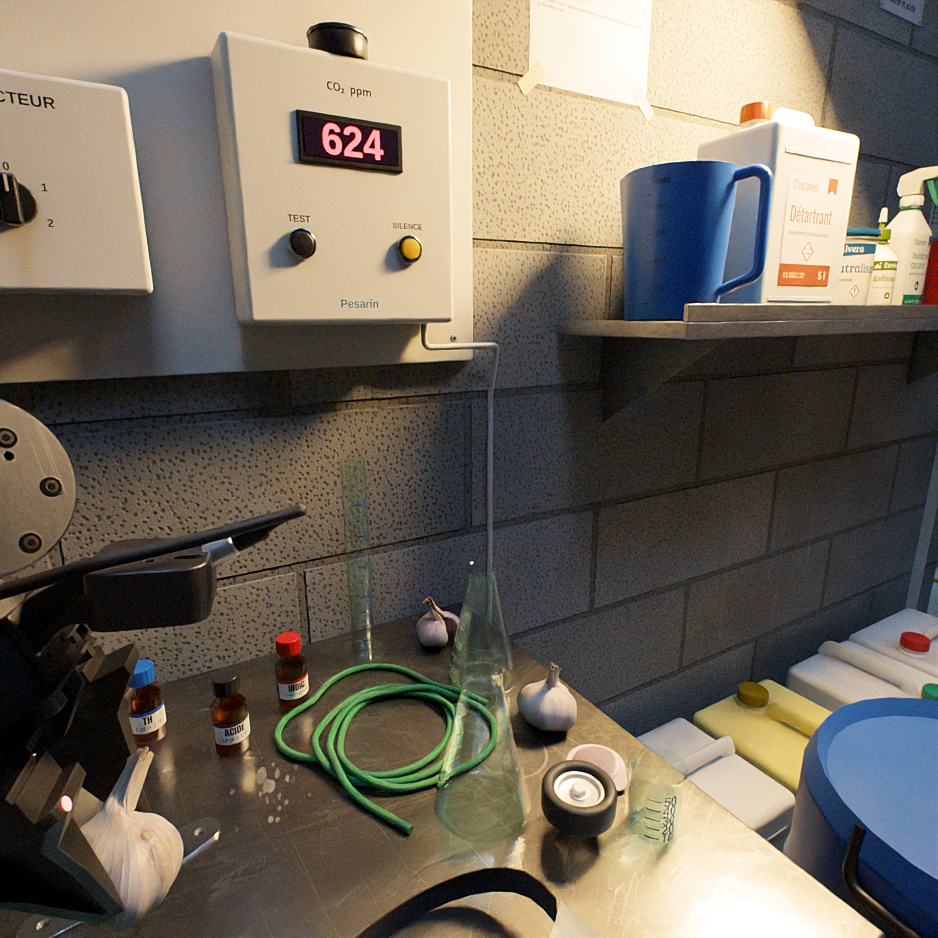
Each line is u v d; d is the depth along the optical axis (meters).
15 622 0.243
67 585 0.256
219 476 0.697
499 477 0.901
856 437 1.393
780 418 1.226
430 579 0.878
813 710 1.194
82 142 0.509
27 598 0.255
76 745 0.306
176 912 0.431
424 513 0.848
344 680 0.703
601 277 0.916
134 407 0.638
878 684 1.276
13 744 0.243
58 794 0.220
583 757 0.566
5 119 0.482
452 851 0.478
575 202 0.862
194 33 0.581
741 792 0.991
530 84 0.786
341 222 0.631
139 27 0.559
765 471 1.240
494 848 0.481
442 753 0.585
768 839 0.962
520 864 0.467
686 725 1.153
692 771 1.037
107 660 0.324
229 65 0.551
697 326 0.699
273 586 0.759
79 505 0.632
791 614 1.418
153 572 0.245
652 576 1.131
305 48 0.580
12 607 0.249
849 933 0.413
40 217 0.506
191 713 0.646
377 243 0.654
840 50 1.076
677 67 0.902
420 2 0.680
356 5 0.647
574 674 1.080
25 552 0.202
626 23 0.840
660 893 0.443
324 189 0.615
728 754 1.069
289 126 0.586
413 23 0.681
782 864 0.465
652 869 0.462
